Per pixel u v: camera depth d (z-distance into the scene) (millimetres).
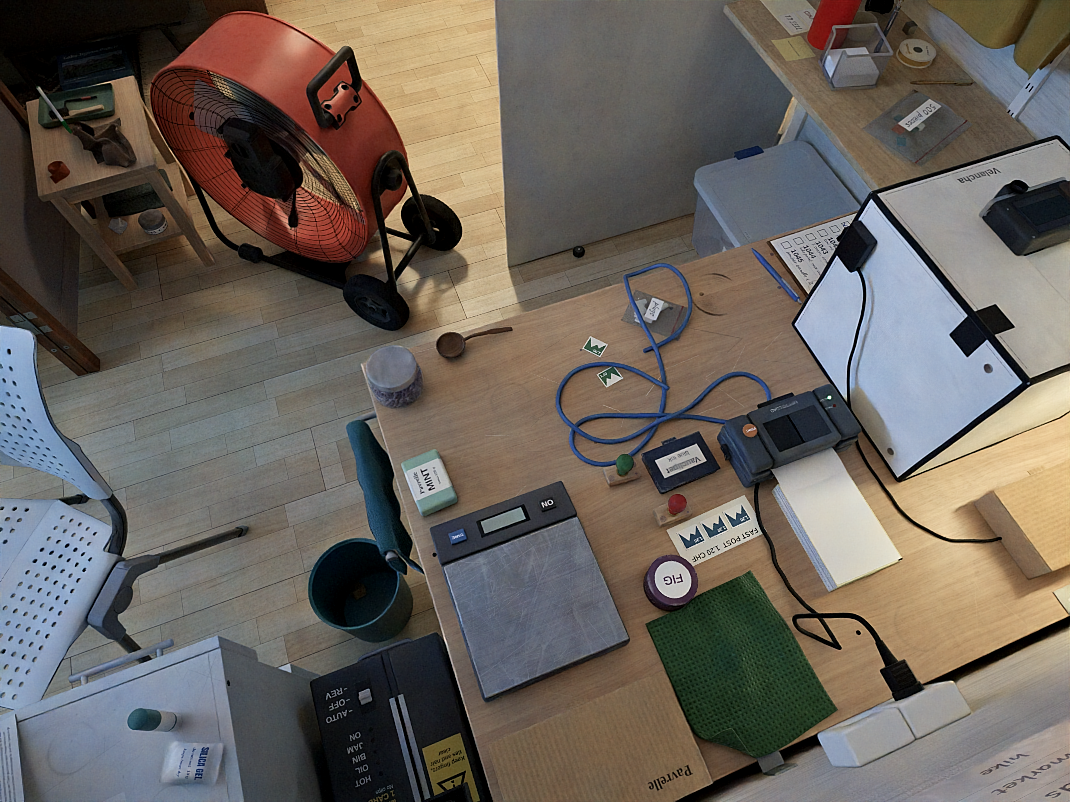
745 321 1131
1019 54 1318
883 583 928
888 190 867
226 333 2104
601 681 865
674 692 860
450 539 924
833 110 1439
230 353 2070
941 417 872
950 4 1409
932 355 853
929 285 822
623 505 977
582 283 2211
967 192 867
